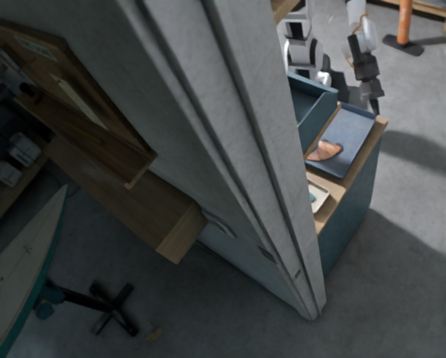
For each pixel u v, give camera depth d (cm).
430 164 191.1
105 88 48.0
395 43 241.2
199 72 28.3
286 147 48.1
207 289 197.5
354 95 231.4
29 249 138.8
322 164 123.7
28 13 40.9
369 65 109.7
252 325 180.0
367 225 186.8
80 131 73.6
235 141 37.3
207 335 184.3
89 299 183.5
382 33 251.9
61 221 138.7
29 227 144.3
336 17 275.7
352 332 162.8
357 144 123.2
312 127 74.7
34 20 41.9
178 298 200.0
